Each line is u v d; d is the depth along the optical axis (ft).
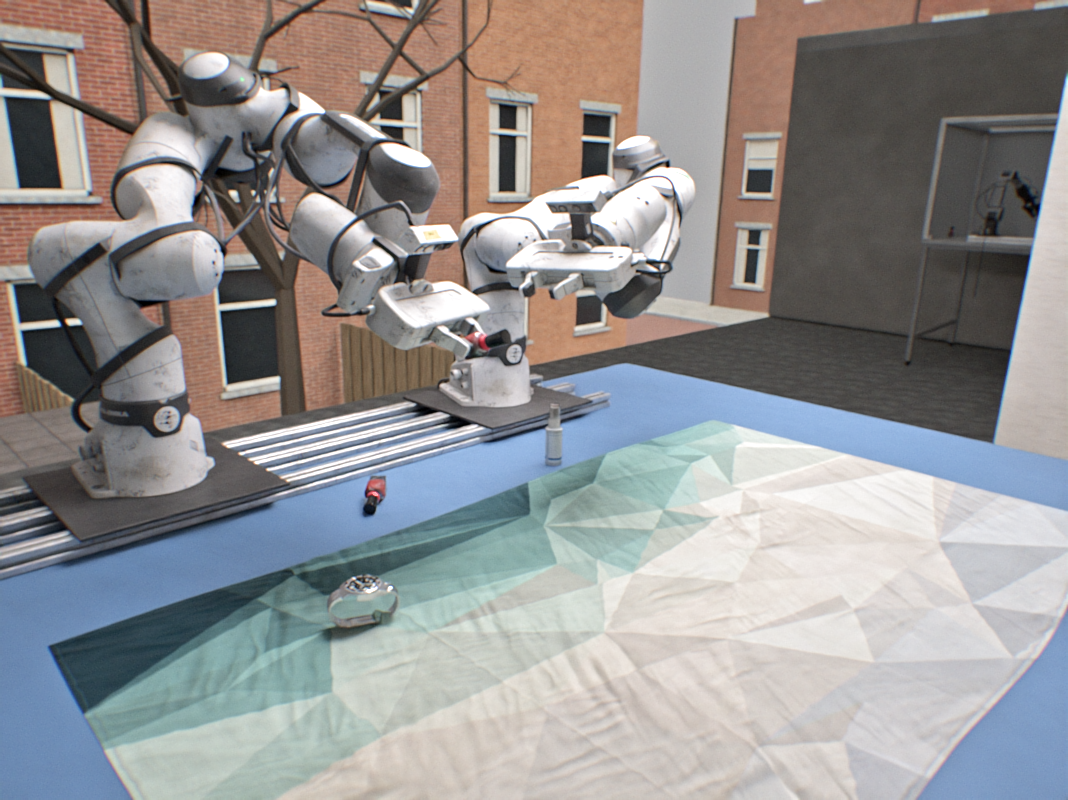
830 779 2.163
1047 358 5.672
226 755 2.209
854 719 2.410
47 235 3.431
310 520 3.744
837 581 3.255
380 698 2.464
